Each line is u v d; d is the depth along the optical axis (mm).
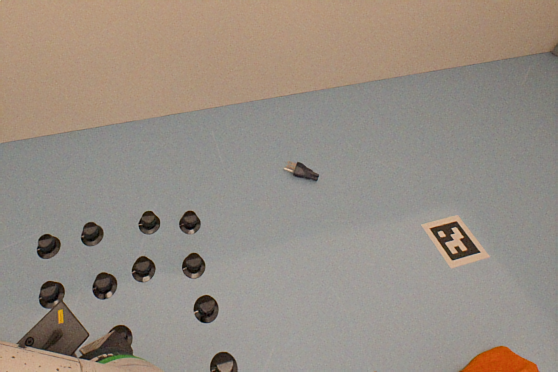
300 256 671
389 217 726
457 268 661
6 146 827
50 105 799
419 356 569
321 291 631
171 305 612
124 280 638
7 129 813
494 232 709
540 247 690
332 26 842
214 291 628
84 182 768
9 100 766
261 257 668
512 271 659
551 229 715
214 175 785
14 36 681
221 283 637
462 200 754
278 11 782
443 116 912
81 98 806
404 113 917
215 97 898
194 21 749
